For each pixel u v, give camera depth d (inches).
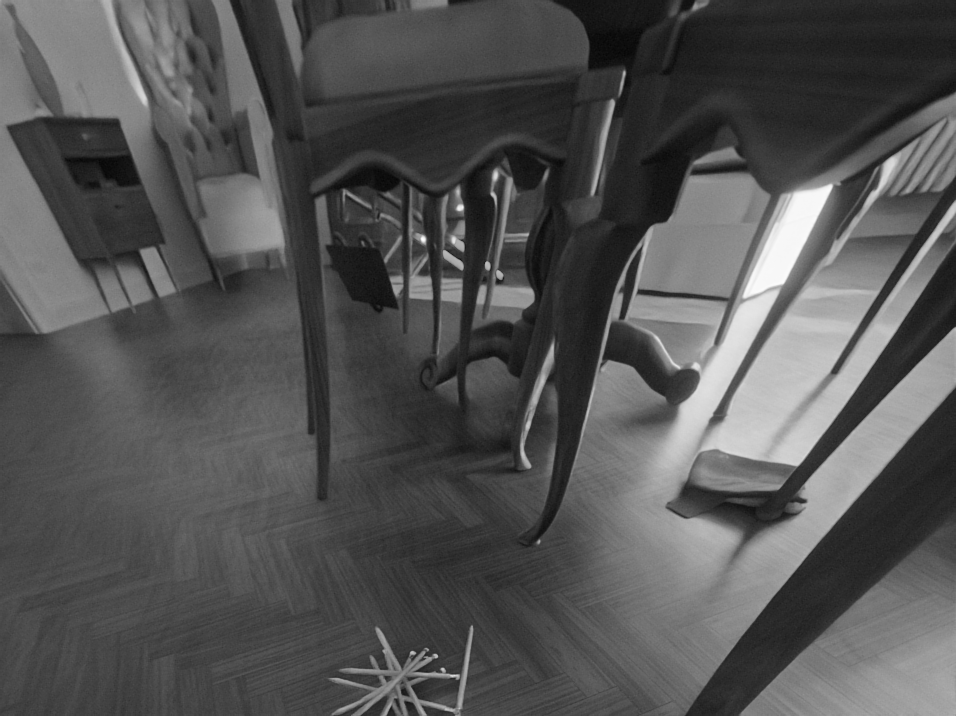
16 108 71.60
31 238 78.39
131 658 22.33
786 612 10.06
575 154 18.28
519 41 16.46
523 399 27.60
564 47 16.63
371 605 23.41
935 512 7.46
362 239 58.39
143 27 79.21
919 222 73.34
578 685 18.78
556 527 26.67
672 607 21.35
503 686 19.10
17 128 70.32
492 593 23.19
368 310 72.43
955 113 23.36
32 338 82.13
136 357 64.98
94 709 20.29
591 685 18.72
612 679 18.83
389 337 59.80
